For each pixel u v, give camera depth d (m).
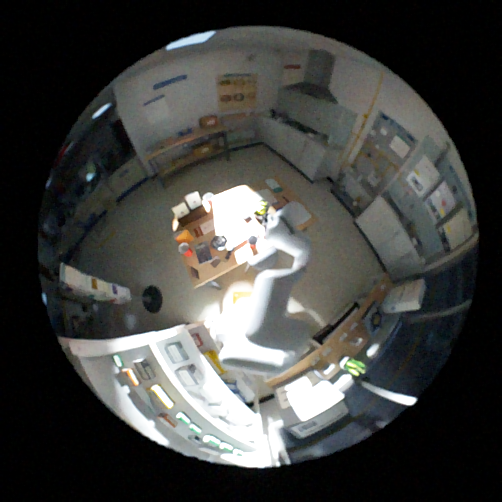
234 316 0.532
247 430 0.405
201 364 0.572
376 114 0.739
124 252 1.627
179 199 2.074
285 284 0.275
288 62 0.821
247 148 2.801
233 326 0.435
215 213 1.078
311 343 1.255
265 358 0.247
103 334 0.940
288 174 2.428
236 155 2.645
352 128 1.287
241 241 0.990
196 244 0.937
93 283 0.492
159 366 0.290
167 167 2.111
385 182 1.356
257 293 0.276
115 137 2.045
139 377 0.230
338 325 1.219
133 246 1.684
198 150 2.156
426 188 0.649
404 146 0.698
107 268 1.468
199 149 2.149
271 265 1.240
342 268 1.721
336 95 0.995
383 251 1.598
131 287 1.426
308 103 1.545
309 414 0.310
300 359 1.176
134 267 1.552
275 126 2.112
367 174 1.594
